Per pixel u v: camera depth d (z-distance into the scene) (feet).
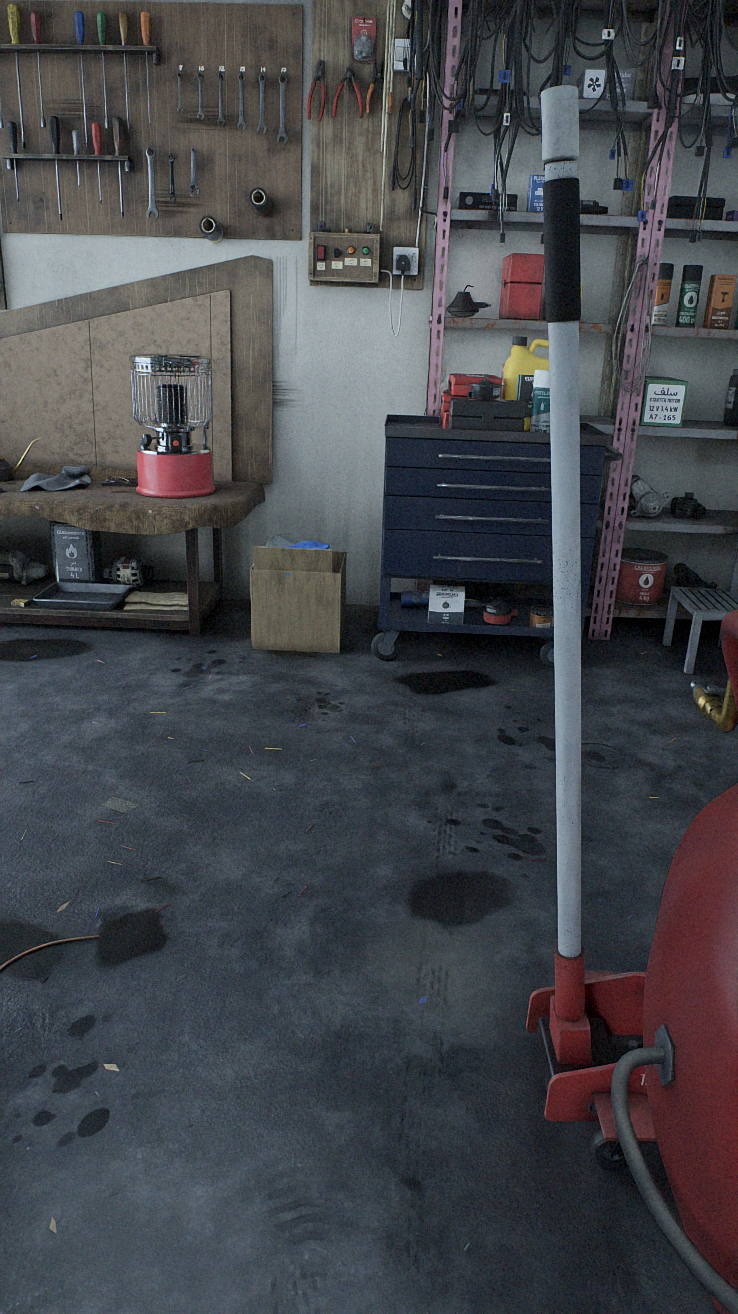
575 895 3.817
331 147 9.520
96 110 9.466
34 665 9.126
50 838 6.166
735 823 2.592
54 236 9.977
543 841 6.360
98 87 9.385
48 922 5.320
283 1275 3.389
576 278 2.921
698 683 3.130
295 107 9.399
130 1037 4.498
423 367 10.370
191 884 5.734
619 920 5.536
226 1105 4.130
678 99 8.449
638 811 6.798
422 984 4.943
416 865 6.026
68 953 5.070
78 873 5.797
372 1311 3.273
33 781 6.886
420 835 6.380
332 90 9.321
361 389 10.484
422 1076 4.334
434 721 8.199
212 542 11.224
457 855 6.156
